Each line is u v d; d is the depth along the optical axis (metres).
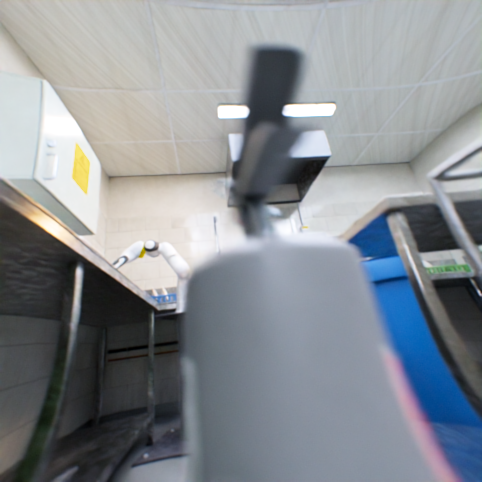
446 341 0.735
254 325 0.199
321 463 0.166
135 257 2.179
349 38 2.227
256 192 0.324
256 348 0.193
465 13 2.340
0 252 0.797
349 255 0.237
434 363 1.696
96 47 2.065
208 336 0.215
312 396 0.178
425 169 3.752
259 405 0.181
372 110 2.957
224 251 0.233
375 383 0.192
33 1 1.903
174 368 2.707
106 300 1.590
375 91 2.730
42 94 1.495
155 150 3.102
